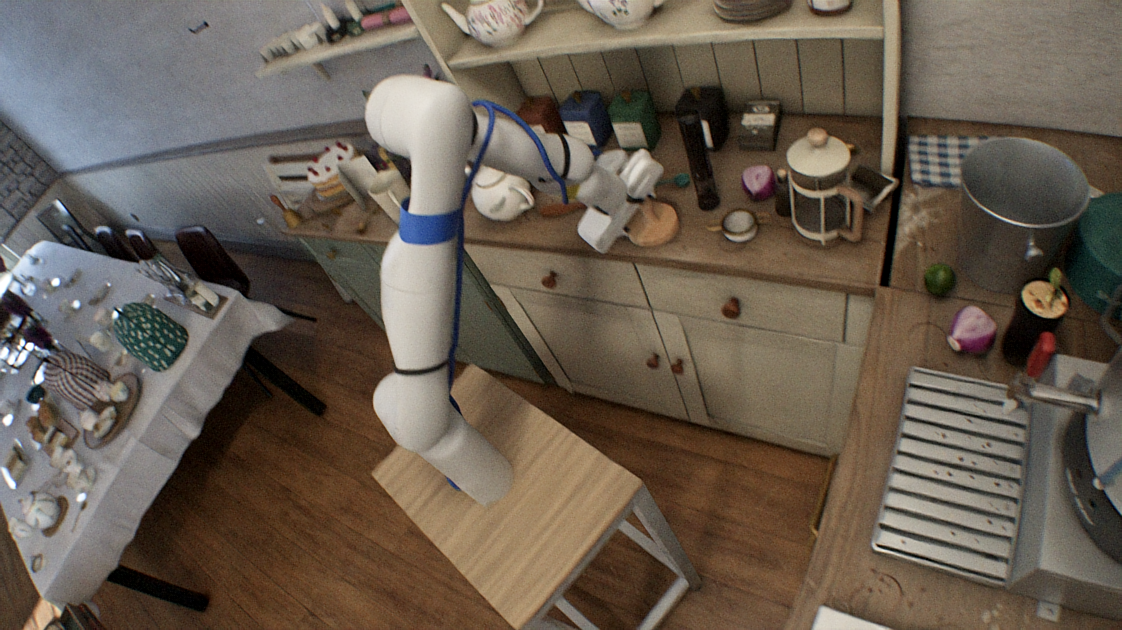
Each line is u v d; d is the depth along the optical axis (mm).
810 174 849
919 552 625
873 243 924
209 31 1968
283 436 2677
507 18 1150
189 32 2028
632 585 1633
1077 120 812
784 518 1542
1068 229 619
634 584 1632
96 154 3982
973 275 784
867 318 970
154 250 3011
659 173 1030
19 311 2938
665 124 1350
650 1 977
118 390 1982
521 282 1523
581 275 1350
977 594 578
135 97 2772
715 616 1478
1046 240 633
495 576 944
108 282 2923
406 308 698
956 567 605
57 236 5257
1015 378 476
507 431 1103
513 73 1502
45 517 1777
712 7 966
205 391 2071
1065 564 460
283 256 3642
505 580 932
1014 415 648
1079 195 623
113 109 3056
